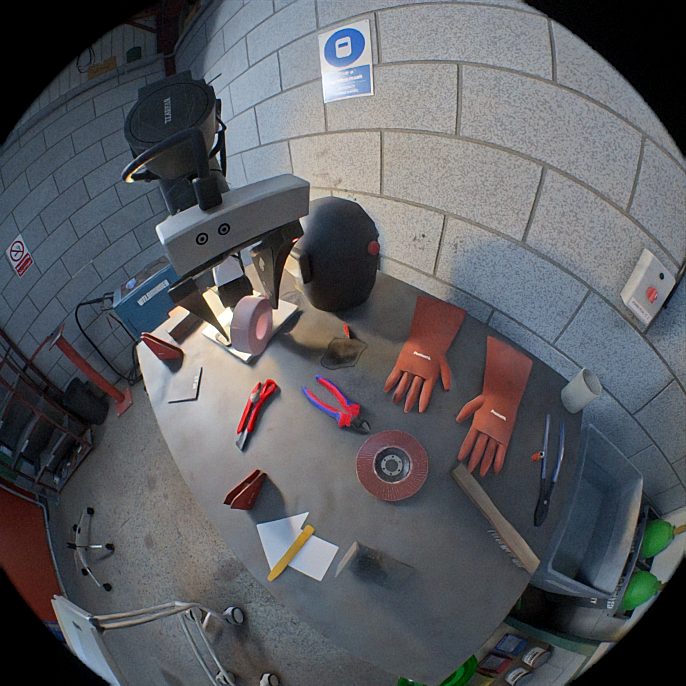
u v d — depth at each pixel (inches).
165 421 16.54
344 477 13.83
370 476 13.31
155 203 46.37
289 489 13.42
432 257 25.20
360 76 11.96
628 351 10.45
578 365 17.13
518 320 21.35
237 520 11.93
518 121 7.76
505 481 12.13
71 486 33.74
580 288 13.23
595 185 6.37
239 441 15.35
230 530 11.43
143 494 39.36
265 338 10.98
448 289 26.53
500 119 8.78
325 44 8.84
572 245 11.76
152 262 51.86
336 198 16.78
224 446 15.32
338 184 26.47
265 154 29.63
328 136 21.14
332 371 19.09
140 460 45.39
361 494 13.06
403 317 22.60
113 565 22.57
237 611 23.33
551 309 17.21
